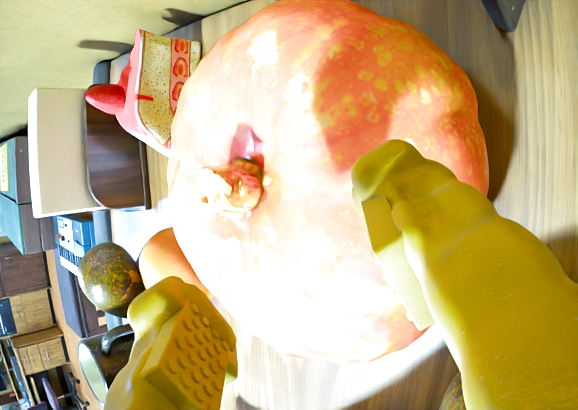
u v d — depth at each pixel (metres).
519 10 0.152
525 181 0.173
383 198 0.075
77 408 4.449
